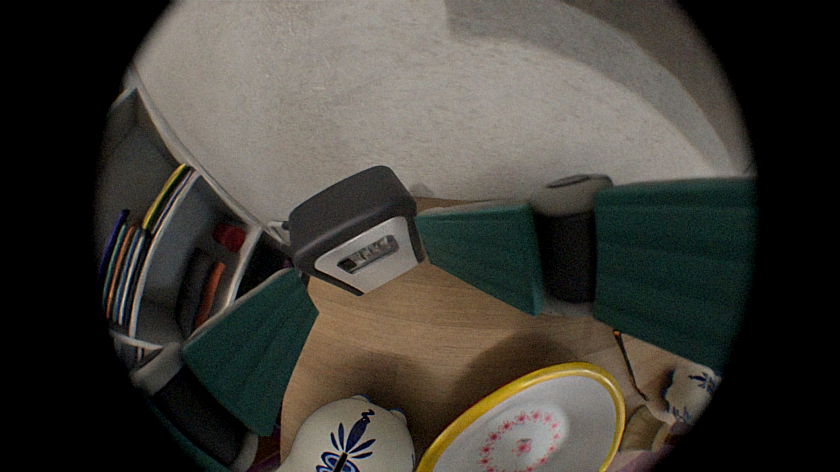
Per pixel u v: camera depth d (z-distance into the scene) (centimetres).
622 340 9.9
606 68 6.2
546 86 9.8
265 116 14.3
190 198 30.8
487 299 16.9
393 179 10.8
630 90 6.3
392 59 10.3
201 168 22.5
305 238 8.4
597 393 6.6
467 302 16.9
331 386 11.8
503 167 18.4
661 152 8.4
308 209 9.4
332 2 5.6
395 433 6.3
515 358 13.1
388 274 16.8
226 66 7.1
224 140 16.8
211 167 23.3
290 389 10.8
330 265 10.2
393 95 13.2
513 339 14.2
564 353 12.3
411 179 22.6
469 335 15.0
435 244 6.6
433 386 12.3
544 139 14.1
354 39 8.6
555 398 9.0
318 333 15.0
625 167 12.7
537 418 8.5
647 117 6.9
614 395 5.3
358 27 7.8
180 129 11.5
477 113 13.7
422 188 23.8
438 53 9.6
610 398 5.4
